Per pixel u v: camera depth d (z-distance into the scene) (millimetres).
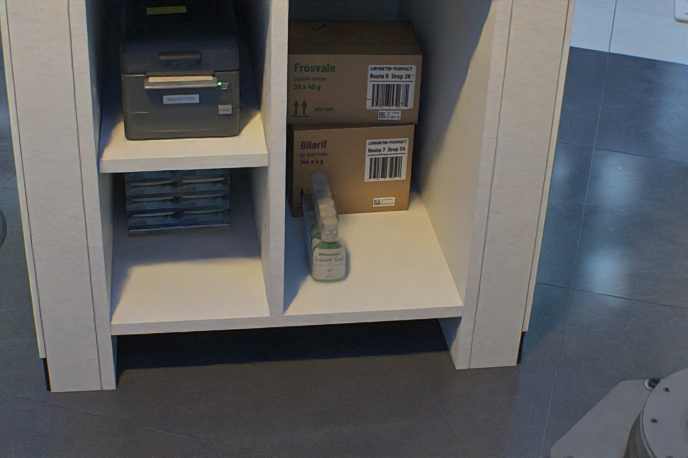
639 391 1548
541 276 1860
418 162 1843
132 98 1430
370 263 1671
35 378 1599
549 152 1480
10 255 1855
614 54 2641
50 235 1443
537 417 1570
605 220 2014
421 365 1658
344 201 1770
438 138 1697
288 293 1602
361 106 1702
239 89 1601
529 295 1600
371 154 1734
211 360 1650
